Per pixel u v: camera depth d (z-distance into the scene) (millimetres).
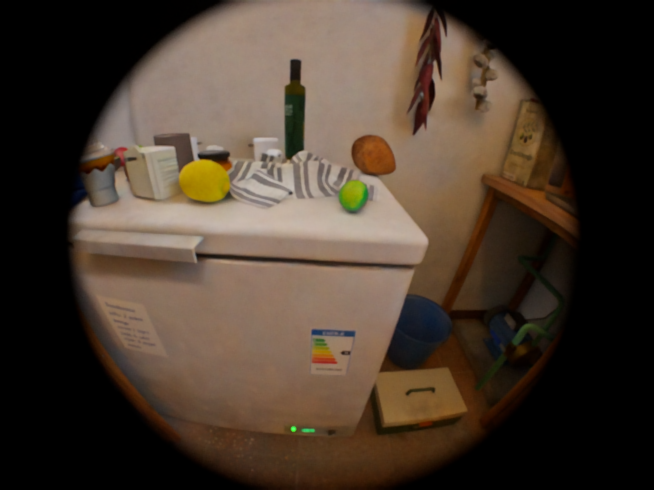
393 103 758
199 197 369
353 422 650
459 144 818
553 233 950
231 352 469
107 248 297
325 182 521
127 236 309
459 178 883
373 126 797
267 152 627
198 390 570
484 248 1045
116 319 434
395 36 652
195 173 352
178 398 609
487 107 680
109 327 452
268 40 664
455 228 995
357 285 371
